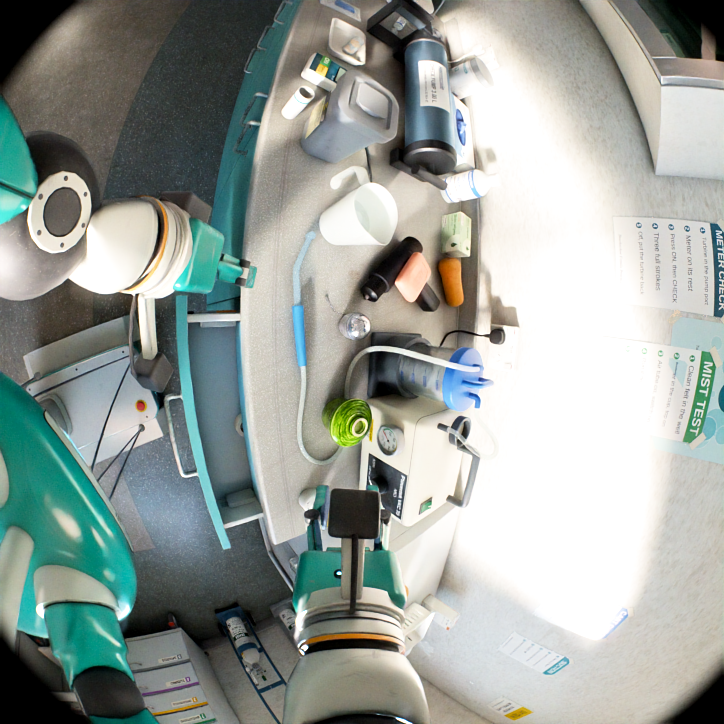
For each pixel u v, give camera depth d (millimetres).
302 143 358
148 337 149
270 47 442
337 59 348
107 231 68
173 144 744
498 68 484
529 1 272
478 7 407
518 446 654
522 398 642
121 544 225
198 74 661
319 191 412
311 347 459
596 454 490
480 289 707
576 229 482
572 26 244
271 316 401
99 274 79
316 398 481
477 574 750
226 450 514
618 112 301
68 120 329
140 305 140
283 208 377
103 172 569
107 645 98
